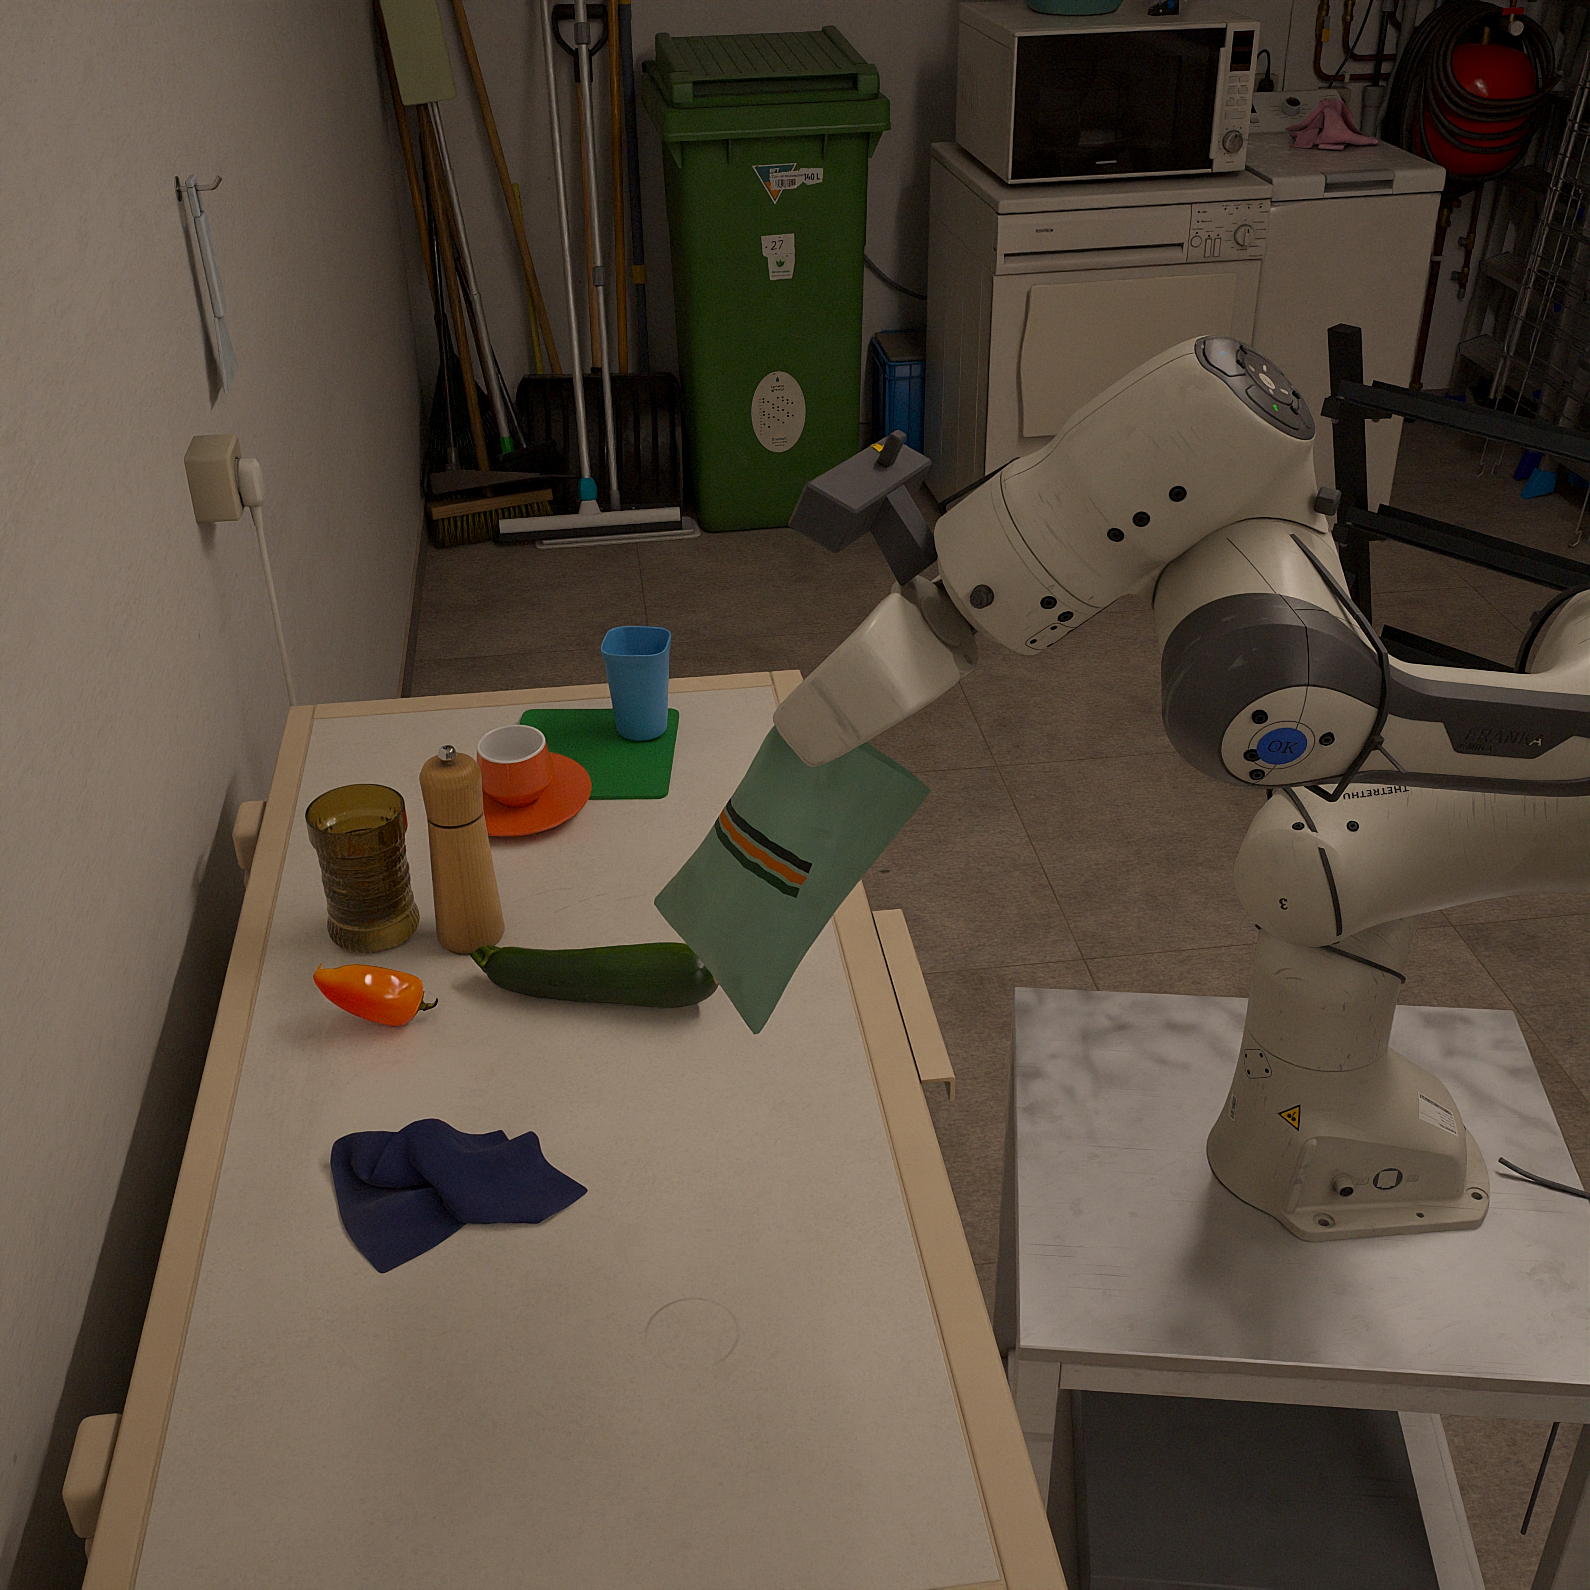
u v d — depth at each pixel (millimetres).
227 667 1922
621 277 4369
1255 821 1272
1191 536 868
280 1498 1019
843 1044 1358
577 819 1640
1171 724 862
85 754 1371
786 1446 1045
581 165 4283
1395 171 3845
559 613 3990
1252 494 855
